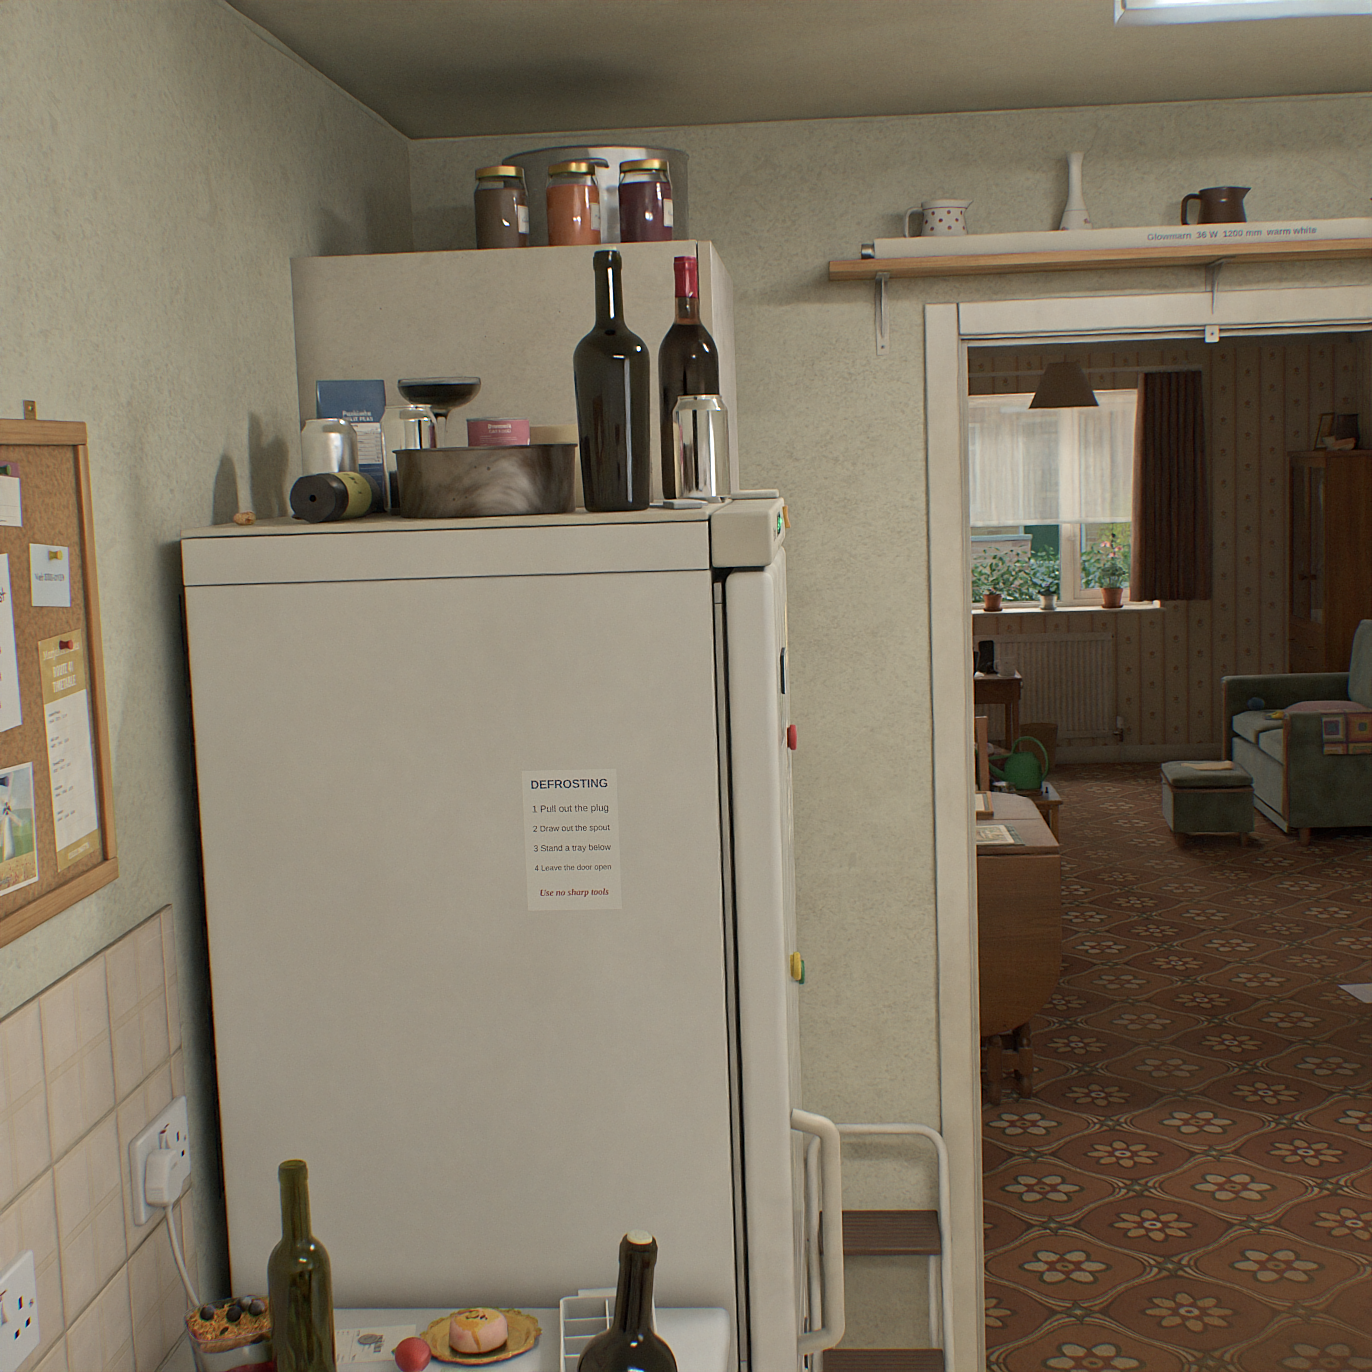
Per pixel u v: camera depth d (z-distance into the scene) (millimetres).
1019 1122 5222
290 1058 2093
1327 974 6540
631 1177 2081
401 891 2061
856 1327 3579
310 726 2046
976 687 10003
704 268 2569
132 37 2027
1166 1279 4215
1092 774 10623
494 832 2045
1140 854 8534
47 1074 1724
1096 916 7451
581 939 2053
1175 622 10884
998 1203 4671
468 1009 2071
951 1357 3459
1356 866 8146
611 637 2011
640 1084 2068
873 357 3360
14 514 1675
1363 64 2992
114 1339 1863
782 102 3137
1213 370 10699
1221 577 10835
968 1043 3483
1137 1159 4923
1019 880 5208
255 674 2043
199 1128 2145
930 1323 3491
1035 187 3305
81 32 1887
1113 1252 4365
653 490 2608
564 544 2002
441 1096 2086
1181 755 10958
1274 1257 4308
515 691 2025
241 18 2399
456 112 3121
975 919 3497
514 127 3281
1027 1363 3854
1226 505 10784
